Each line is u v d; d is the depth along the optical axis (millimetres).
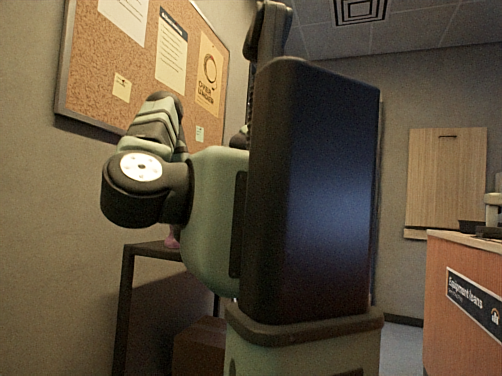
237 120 2015
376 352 381
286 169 339
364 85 398
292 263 340
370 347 375
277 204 337
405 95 2829
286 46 2920
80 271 909
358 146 391
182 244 486
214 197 417
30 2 737
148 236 1203
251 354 316
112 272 1031
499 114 2567
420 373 1850
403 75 2849
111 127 974
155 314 1271
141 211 434
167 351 1369
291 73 345
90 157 924
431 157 2649
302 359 326
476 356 1046
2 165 695
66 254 862
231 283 426
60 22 812
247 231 373
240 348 332
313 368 333
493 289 949
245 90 2126
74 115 846
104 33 934
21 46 722
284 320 333
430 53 2785
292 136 343
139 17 1075
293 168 342
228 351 360
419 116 2775
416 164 2684
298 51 2996
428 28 2495
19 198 734
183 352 1190
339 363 351
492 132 2574
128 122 1050
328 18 2456
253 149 379
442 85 2731
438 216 2588
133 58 1057
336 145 373
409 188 2684
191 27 1400
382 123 2878
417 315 2654
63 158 839
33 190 765
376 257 2803
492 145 2567
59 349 854
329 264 365
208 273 412
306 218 350
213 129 1662
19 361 751
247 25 2098
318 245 358
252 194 369
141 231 1162
